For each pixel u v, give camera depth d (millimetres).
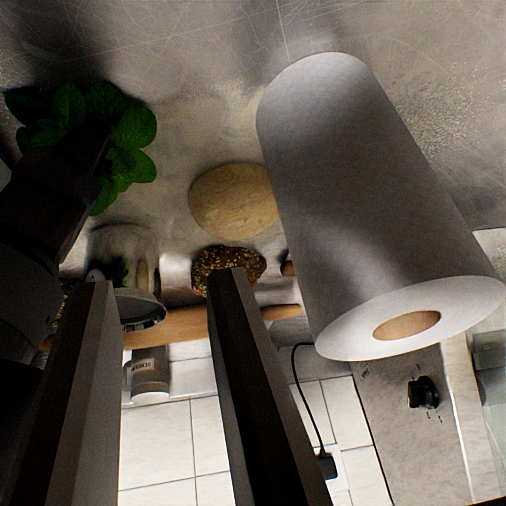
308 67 325
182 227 493
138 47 305
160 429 804
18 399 205
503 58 368
